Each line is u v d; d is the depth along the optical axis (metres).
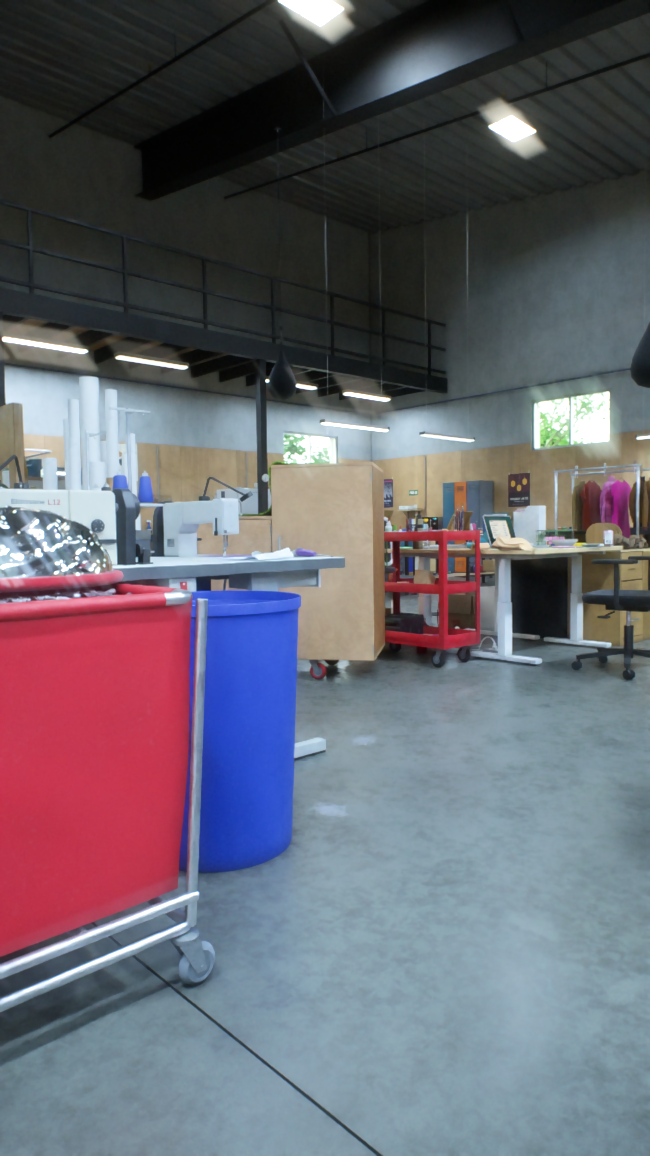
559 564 5.819
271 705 1.944
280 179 12.701
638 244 12.175
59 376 11.896
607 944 1.556
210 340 11.280
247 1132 1.080
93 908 1.304
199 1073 1.200
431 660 4.781
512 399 14.021
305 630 4.348
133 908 1.736
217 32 8.389
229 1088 1.167
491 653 5.030
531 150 11.640
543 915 1.677
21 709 1.193
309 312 15.368
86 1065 1.222
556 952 1.529
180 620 1.378
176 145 11.955
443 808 2.334
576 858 1.965
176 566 2.351
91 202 12.167
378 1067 1.208
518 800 2.394
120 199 12.505
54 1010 1.366
